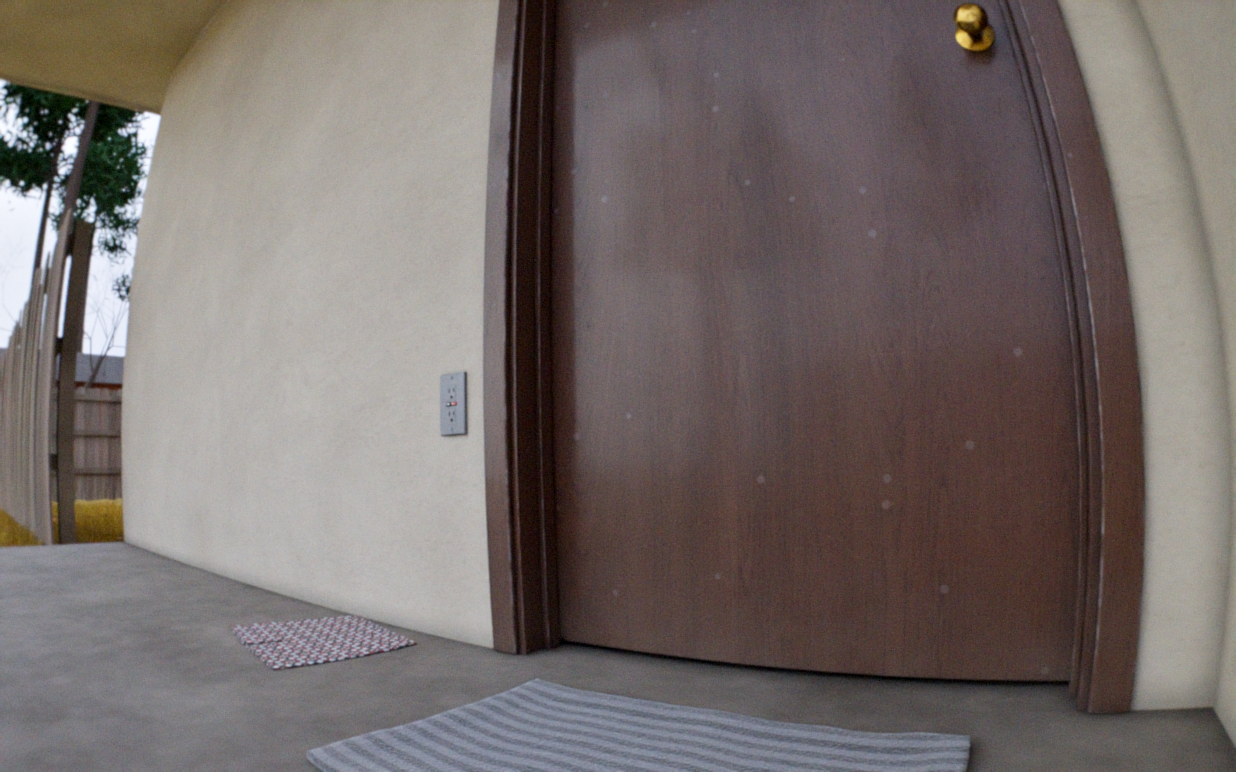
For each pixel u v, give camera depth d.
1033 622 0.796
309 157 1.643
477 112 1.263
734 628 1.039
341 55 1.604
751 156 1.034
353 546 1.446
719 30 1.064
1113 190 0.668
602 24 1.205
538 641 1.188
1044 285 0.796
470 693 0.939
